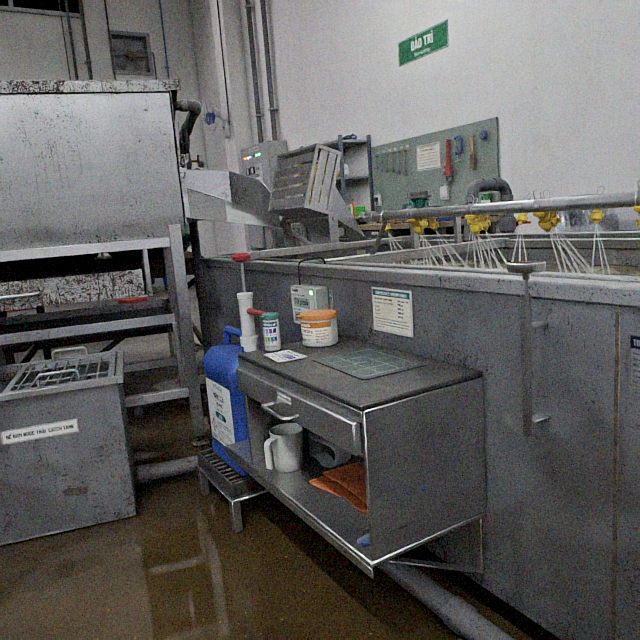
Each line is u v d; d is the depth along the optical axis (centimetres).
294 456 152.3
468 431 120.2
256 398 144.2
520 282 107.7
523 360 103.8
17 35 777.7
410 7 479.1
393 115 519.1
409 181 511.2
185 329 246.3
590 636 107.6
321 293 168.1
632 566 97.7
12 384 189.0
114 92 231.5
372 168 554.4
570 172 376.6
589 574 105.6
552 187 389.9
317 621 138.9
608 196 127.2
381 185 546.5
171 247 239.6
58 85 216.1
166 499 207.5
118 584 159.7
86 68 825.6
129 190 230.4
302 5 618.6
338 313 167.1
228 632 137.6
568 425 104.4
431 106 476.2
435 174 481.6
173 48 884.6
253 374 145.0
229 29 742.0
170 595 153.1
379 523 110.4
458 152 450.1
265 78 716.2
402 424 110.6
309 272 176.4
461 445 119.6
